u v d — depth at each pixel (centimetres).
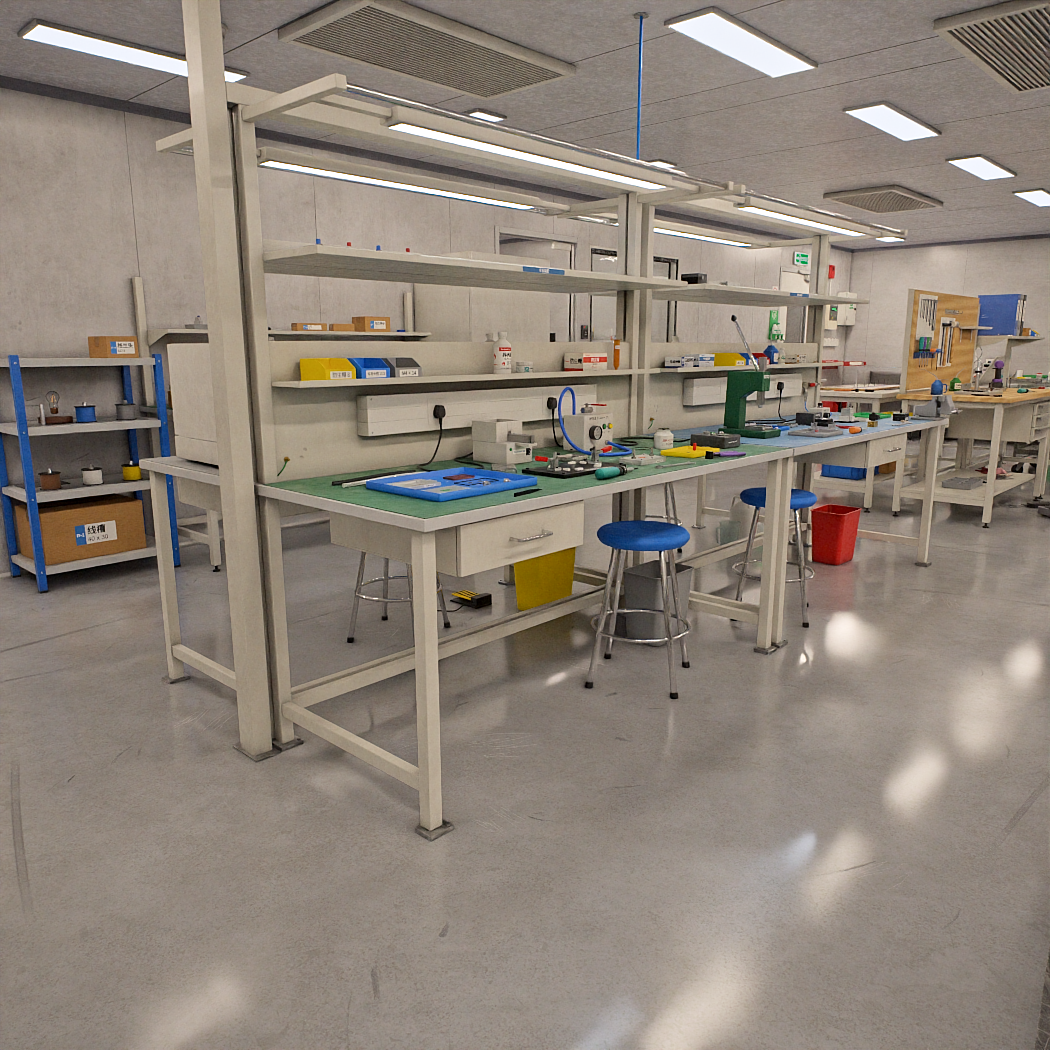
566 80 410.2
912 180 659.7
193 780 231.7
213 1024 148.2
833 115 473.4
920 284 1079.3
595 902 180.5
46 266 430.3
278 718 249.4
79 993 155.4
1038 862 194.2
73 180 433.7
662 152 562.9
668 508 458.2
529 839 203.6
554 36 352.0
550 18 332.7
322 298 550.2
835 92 430.4
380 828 208.4
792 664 315.3
